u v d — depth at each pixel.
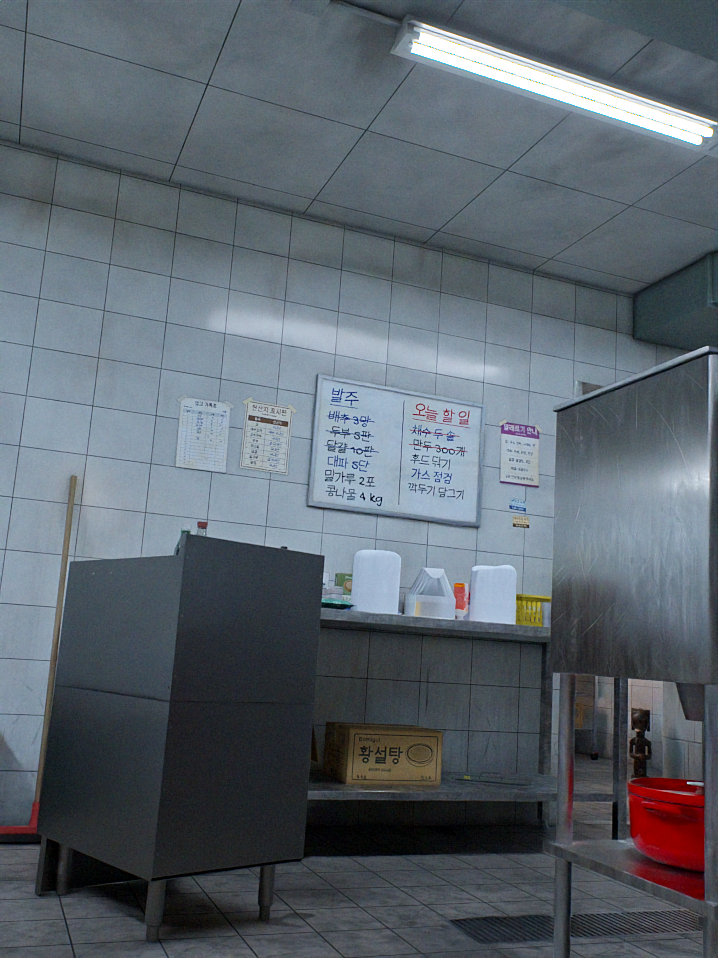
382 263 4.223
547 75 2.959
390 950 2.227
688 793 1.737
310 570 2.526
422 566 4.081
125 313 3.746
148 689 2.265
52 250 3.673
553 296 4.556
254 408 3.892
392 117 3.328
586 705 7.769
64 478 3.566
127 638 2.379
